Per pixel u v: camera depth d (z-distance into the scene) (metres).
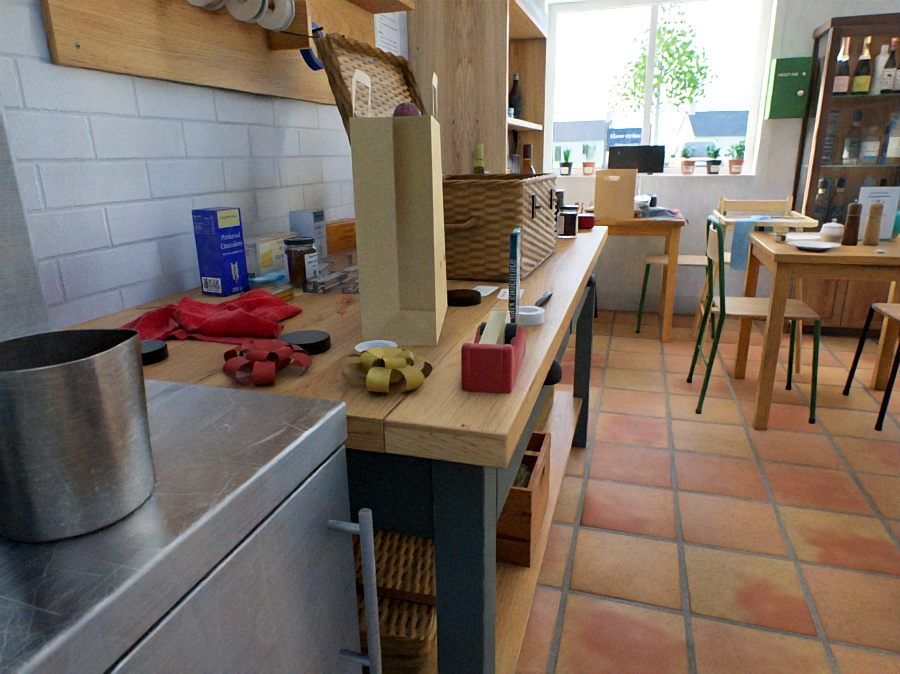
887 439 2.401
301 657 0.526
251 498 0.434
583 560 1.725
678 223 3.434
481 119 2.310
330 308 1.085
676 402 2.794
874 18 3.221
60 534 0.363
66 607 0.312
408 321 0.861
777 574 1.652
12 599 0.318
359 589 1.028
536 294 1.160
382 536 1.186
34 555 0.353
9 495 0.354
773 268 2.401
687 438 2.442
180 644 0.376
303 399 0.574
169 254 1.213
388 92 1.536
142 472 0.400
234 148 1.382
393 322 0.862
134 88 1.102
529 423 0.919
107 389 0.368
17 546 0.362
